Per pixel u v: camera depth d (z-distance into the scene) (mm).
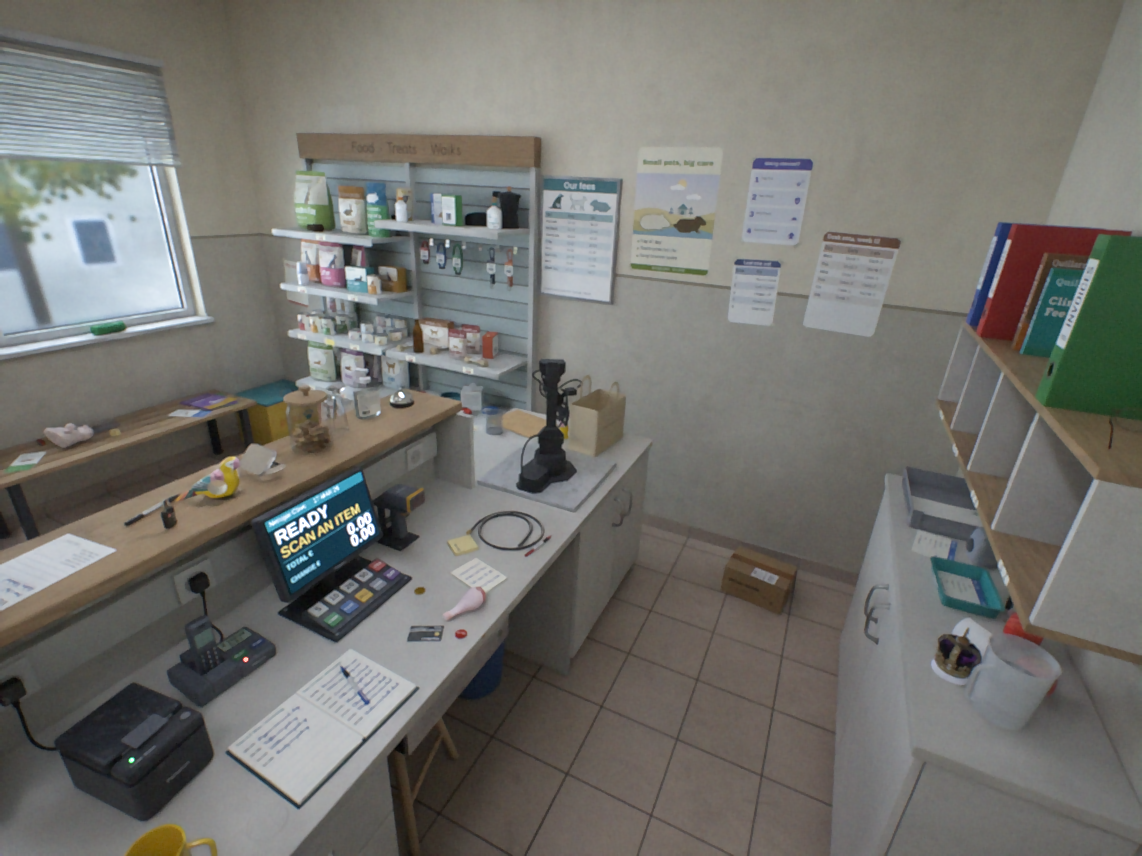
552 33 2624
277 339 4173
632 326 2942
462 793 1804
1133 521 787
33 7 2639
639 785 1858
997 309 1528
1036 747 1047
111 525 1228
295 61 3291
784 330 2624
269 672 1286
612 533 2358
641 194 2695
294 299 3966
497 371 3001
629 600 2698
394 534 1757
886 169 2251
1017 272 1483
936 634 1312
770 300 2606
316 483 1494
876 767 1317
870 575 1999
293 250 3810
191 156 3387
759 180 2458
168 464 3633
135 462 3459
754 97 2363
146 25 3049
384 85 3093
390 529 1822
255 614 1453
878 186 2282
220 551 1376
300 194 3291
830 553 2893
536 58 2694
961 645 1169
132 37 3005
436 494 2057
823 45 2205
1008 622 1282
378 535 1619
